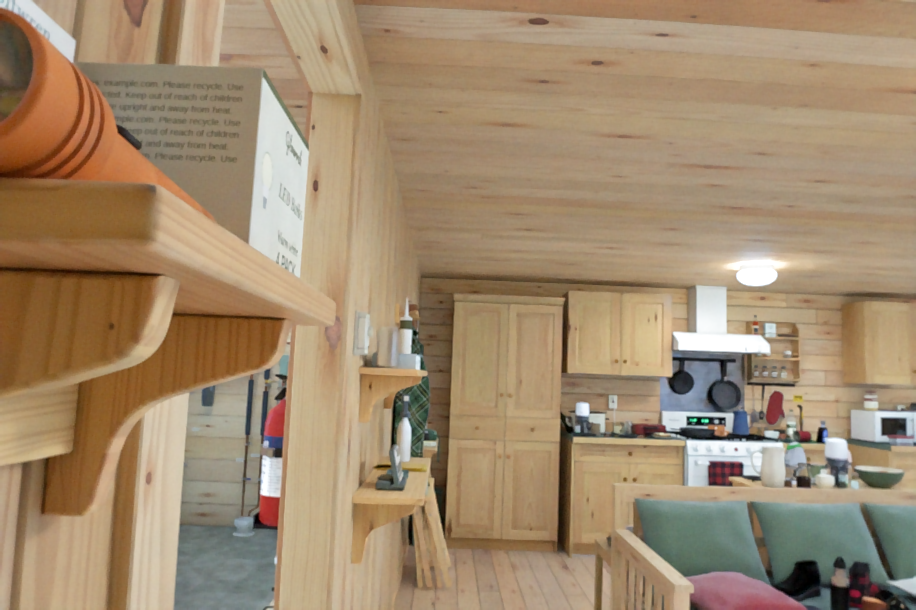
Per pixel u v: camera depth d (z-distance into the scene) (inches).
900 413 203.41
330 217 59.15
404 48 65.25
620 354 206.15
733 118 79.01
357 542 71.40
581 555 191.30
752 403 218.20
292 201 17.33
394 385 73.47
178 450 21.86
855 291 214.10
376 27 61.38
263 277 11.21
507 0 56.10
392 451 74.75
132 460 19.06
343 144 59.96
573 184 108.98
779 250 154.54
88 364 8.74
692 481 188.90
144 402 15.62
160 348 15.77
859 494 123.92
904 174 96.19
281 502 56.39
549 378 199.87
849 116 76.62
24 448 13.51
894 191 104.71
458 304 201.53
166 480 20.96
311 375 57.48
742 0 54.39
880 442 206.39
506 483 195.73
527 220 135.28
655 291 221.67
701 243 150.50
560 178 106.00
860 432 210.22
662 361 206.45
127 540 18.79
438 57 66.88
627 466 192.19
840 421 218.31
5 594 13.98
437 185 112.67
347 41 51.23
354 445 70.35
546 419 198.24
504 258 179.75
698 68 66.79
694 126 82.08
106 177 8.53
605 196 115.30
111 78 14.07
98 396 15.59
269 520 63.01
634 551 108.37
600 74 69.17
